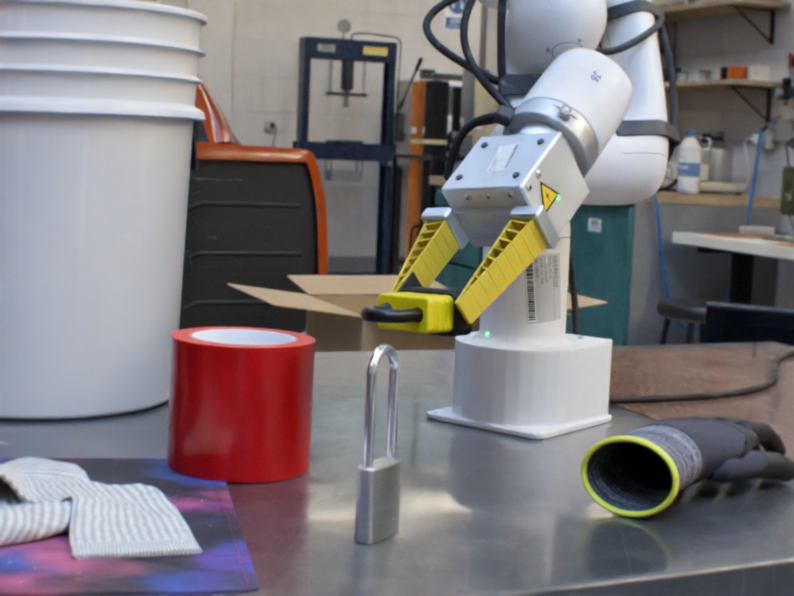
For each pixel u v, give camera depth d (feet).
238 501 2.975
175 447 3.193
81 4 3.587
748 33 17.622
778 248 14.065
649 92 3.980
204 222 12.053
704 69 18.614
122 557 2.510
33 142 3.599
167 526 2.692
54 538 2.608
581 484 3.259
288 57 29.988
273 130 29.870
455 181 3.334
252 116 29.816
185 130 3.978
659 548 2.730
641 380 4.828
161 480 3.114
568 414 3.886
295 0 29.907
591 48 3.683
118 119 3.700
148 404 3.936
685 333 16.585
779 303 17.031
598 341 4.056
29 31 3.554
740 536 2.833
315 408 4.090
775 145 17.073
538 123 3.383
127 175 3.747
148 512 2.776
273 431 3.148
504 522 2.894
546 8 3.581
